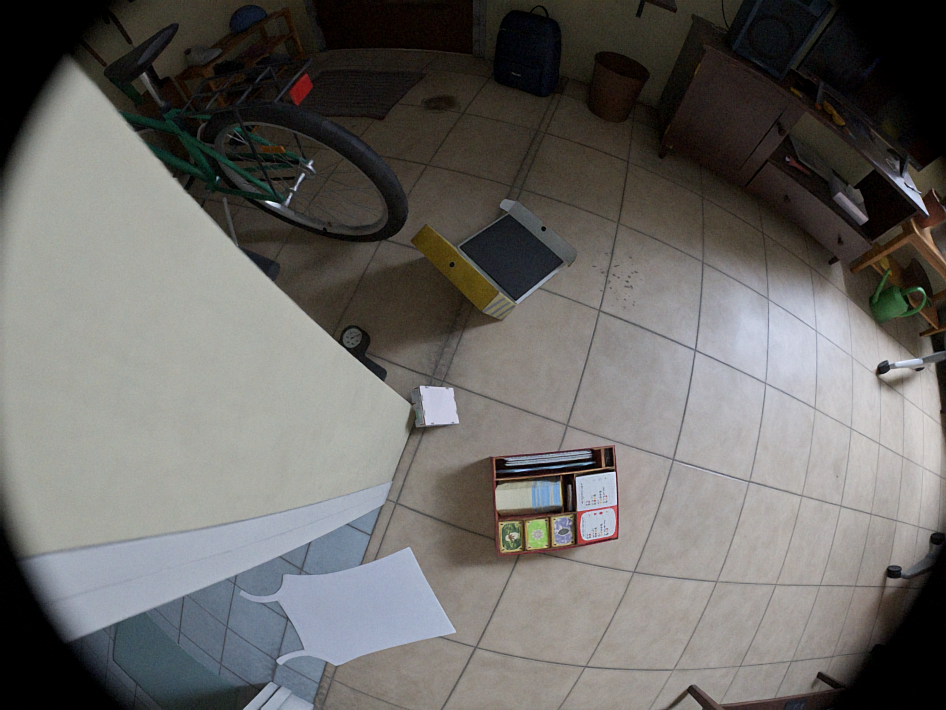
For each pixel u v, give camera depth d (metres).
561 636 0.720
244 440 0.231
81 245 0.071
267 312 0.222
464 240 1.032
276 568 0.759
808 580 0.695
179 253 0.128
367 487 0.640
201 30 0.840
